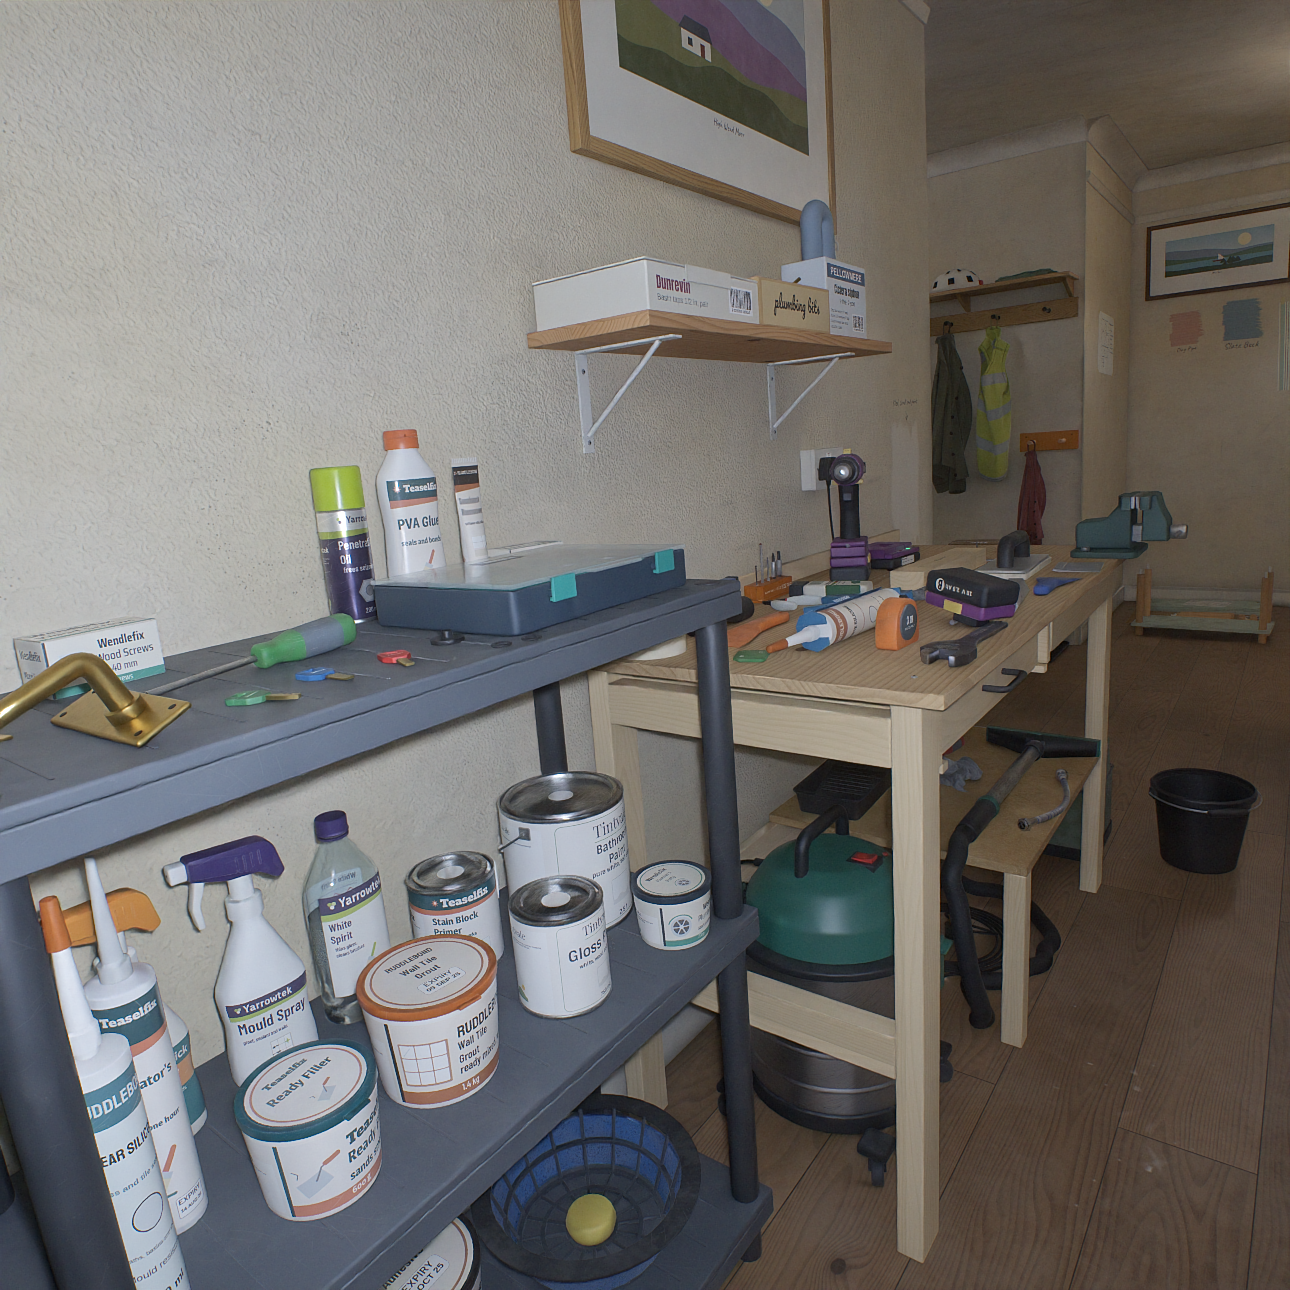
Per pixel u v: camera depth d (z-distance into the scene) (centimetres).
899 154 221.1
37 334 75.1
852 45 196.4
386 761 107.7
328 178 96.2
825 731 108.4
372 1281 65.5
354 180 98.8
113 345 80.1
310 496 97.2
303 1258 64.7
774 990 123.8
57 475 77.2
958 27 287.8
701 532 159.8
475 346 114.7
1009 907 152.1
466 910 98.2
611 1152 124.1
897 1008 110.5
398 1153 74.5
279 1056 74.2
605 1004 93.2
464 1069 79.7
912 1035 110.0
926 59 311.7
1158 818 216.9
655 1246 101.8
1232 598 496.2
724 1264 109.7
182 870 78.3
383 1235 66.4
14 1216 70.0
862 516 216.1
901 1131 114.0
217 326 87.7
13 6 71.7
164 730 57.1
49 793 46.5
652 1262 108.6
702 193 152.6
